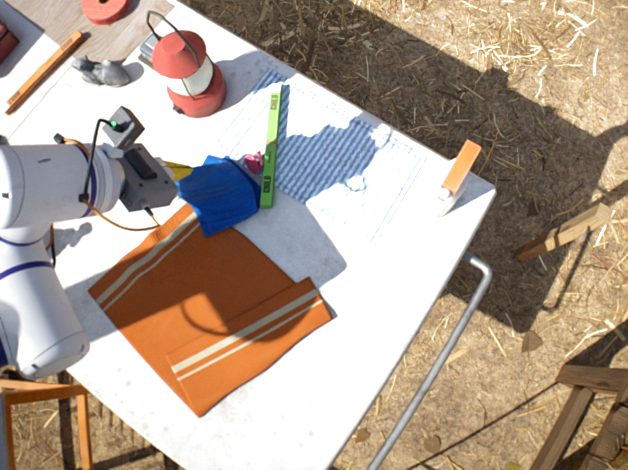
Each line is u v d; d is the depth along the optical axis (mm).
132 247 899
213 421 764
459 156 748
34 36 1104
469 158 746
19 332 496
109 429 1310
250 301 867
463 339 1504
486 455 1330
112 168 631
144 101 1039
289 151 1000
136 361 803
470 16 2067
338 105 1053
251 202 938
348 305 872
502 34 2033
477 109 1877
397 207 959
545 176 1764
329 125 1029
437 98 1889
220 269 891
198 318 847
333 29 2014
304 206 954
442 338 1504
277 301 867
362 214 948
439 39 2010
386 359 830
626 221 1690
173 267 886
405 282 895
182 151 993
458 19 2058
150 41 1034
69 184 564
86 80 1043
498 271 1607
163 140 1002
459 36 2020
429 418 1386
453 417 1388
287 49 1965
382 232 936
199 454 735
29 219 523
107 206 624
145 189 674
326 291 883
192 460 728
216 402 772
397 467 1312
